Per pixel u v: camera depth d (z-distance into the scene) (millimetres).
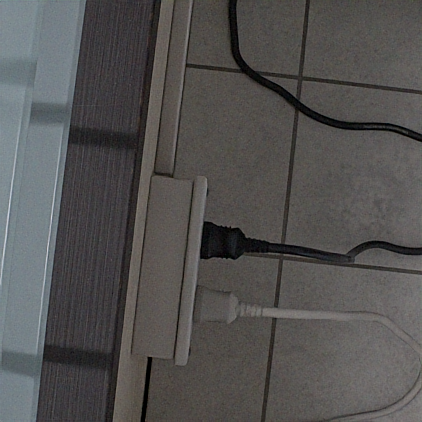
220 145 906
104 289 570
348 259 753
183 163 906
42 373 567
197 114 908
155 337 689
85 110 576
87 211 573
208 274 900
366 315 784
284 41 912
